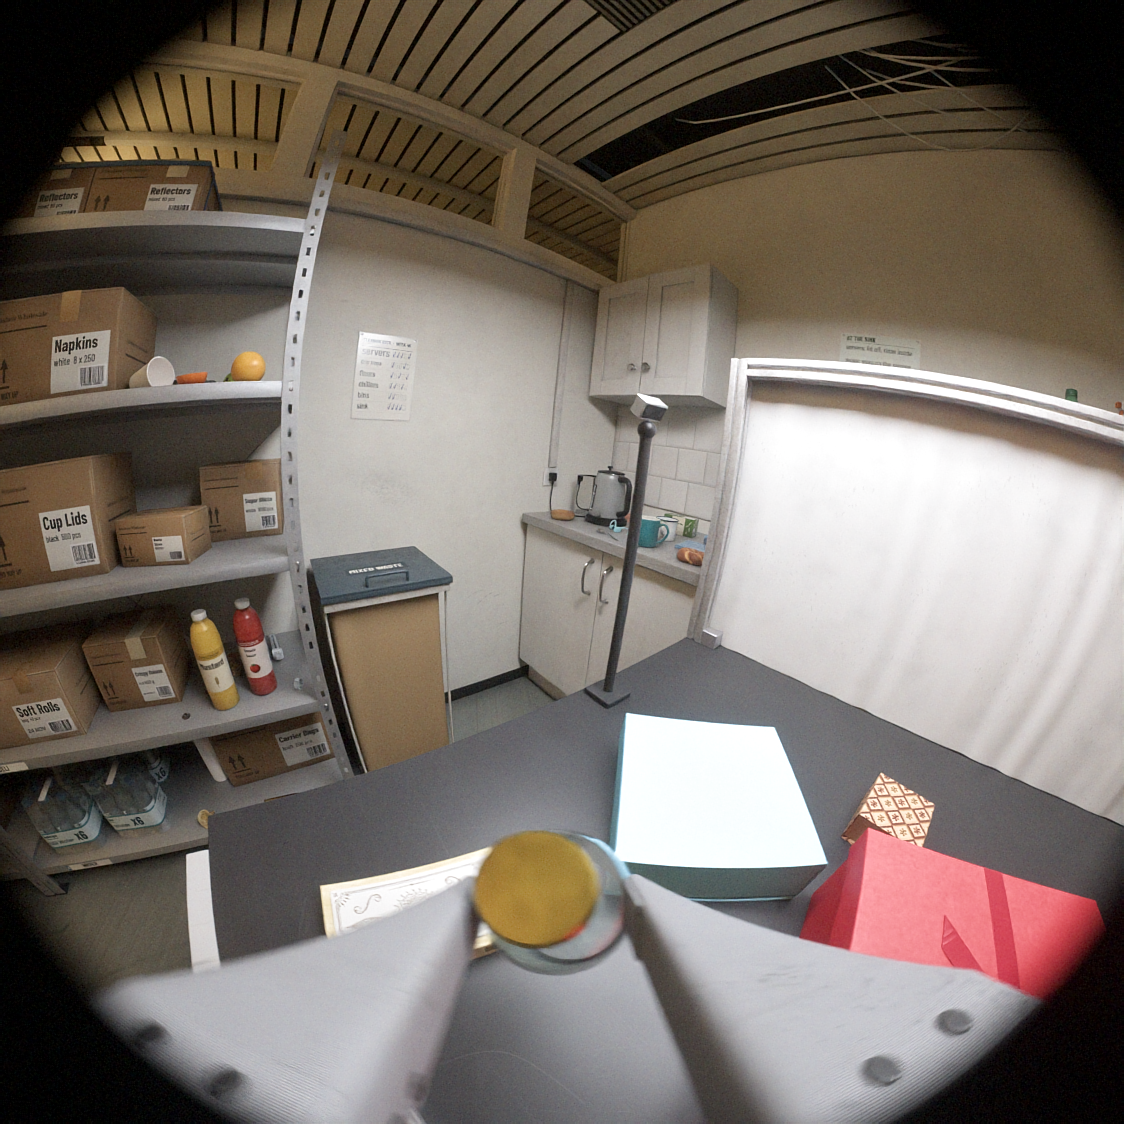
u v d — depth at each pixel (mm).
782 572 719
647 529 1229
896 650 538
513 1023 158
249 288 685
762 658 768
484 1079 108
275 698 771
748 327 1271
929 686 483
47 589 313
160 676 590
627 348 1466
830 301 993
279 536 819
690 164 1053
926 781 382
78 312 256
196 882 183
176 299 559
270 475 775
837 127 583
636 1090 103
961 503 423
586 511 1712
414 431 1237
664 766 386
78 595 359
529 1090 103
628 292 1391
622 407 1850
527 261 1248
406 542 1343
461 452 1388
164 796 600
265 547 727
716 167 1032
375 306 986
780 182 947
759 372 645
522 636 1821
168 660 615
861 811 316
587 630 1455
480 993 180
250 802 776
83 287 321
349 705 997
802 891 268
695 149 948
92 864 322
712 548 805
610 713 592
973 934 96
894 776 409
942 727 454
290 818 303
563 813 394
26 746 257
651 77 608
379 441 1163
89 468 369
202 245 420
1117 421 159
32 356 210
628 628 1292
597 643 1421
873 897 162
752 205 1076
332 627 916
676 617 1134
